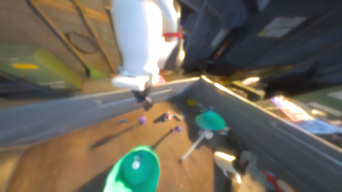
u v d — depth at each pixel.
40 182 0.250
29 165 0.272
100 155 0.329
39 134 0.282
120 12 0.090
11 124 0.196
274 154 0.450
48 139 0.336
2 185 0.230
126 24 0.096
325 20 1.360
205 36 1.912
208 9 1.355
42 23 0.756
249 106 0.446
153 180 0.265
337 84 0.755
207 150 0.435
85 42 1.011
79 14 0.801
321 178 0.346
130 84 0.129
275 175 0.406
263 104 0.929
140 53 0.123
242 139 0.541
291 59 1.772
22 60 0.639
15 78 0.717
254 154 0.473
